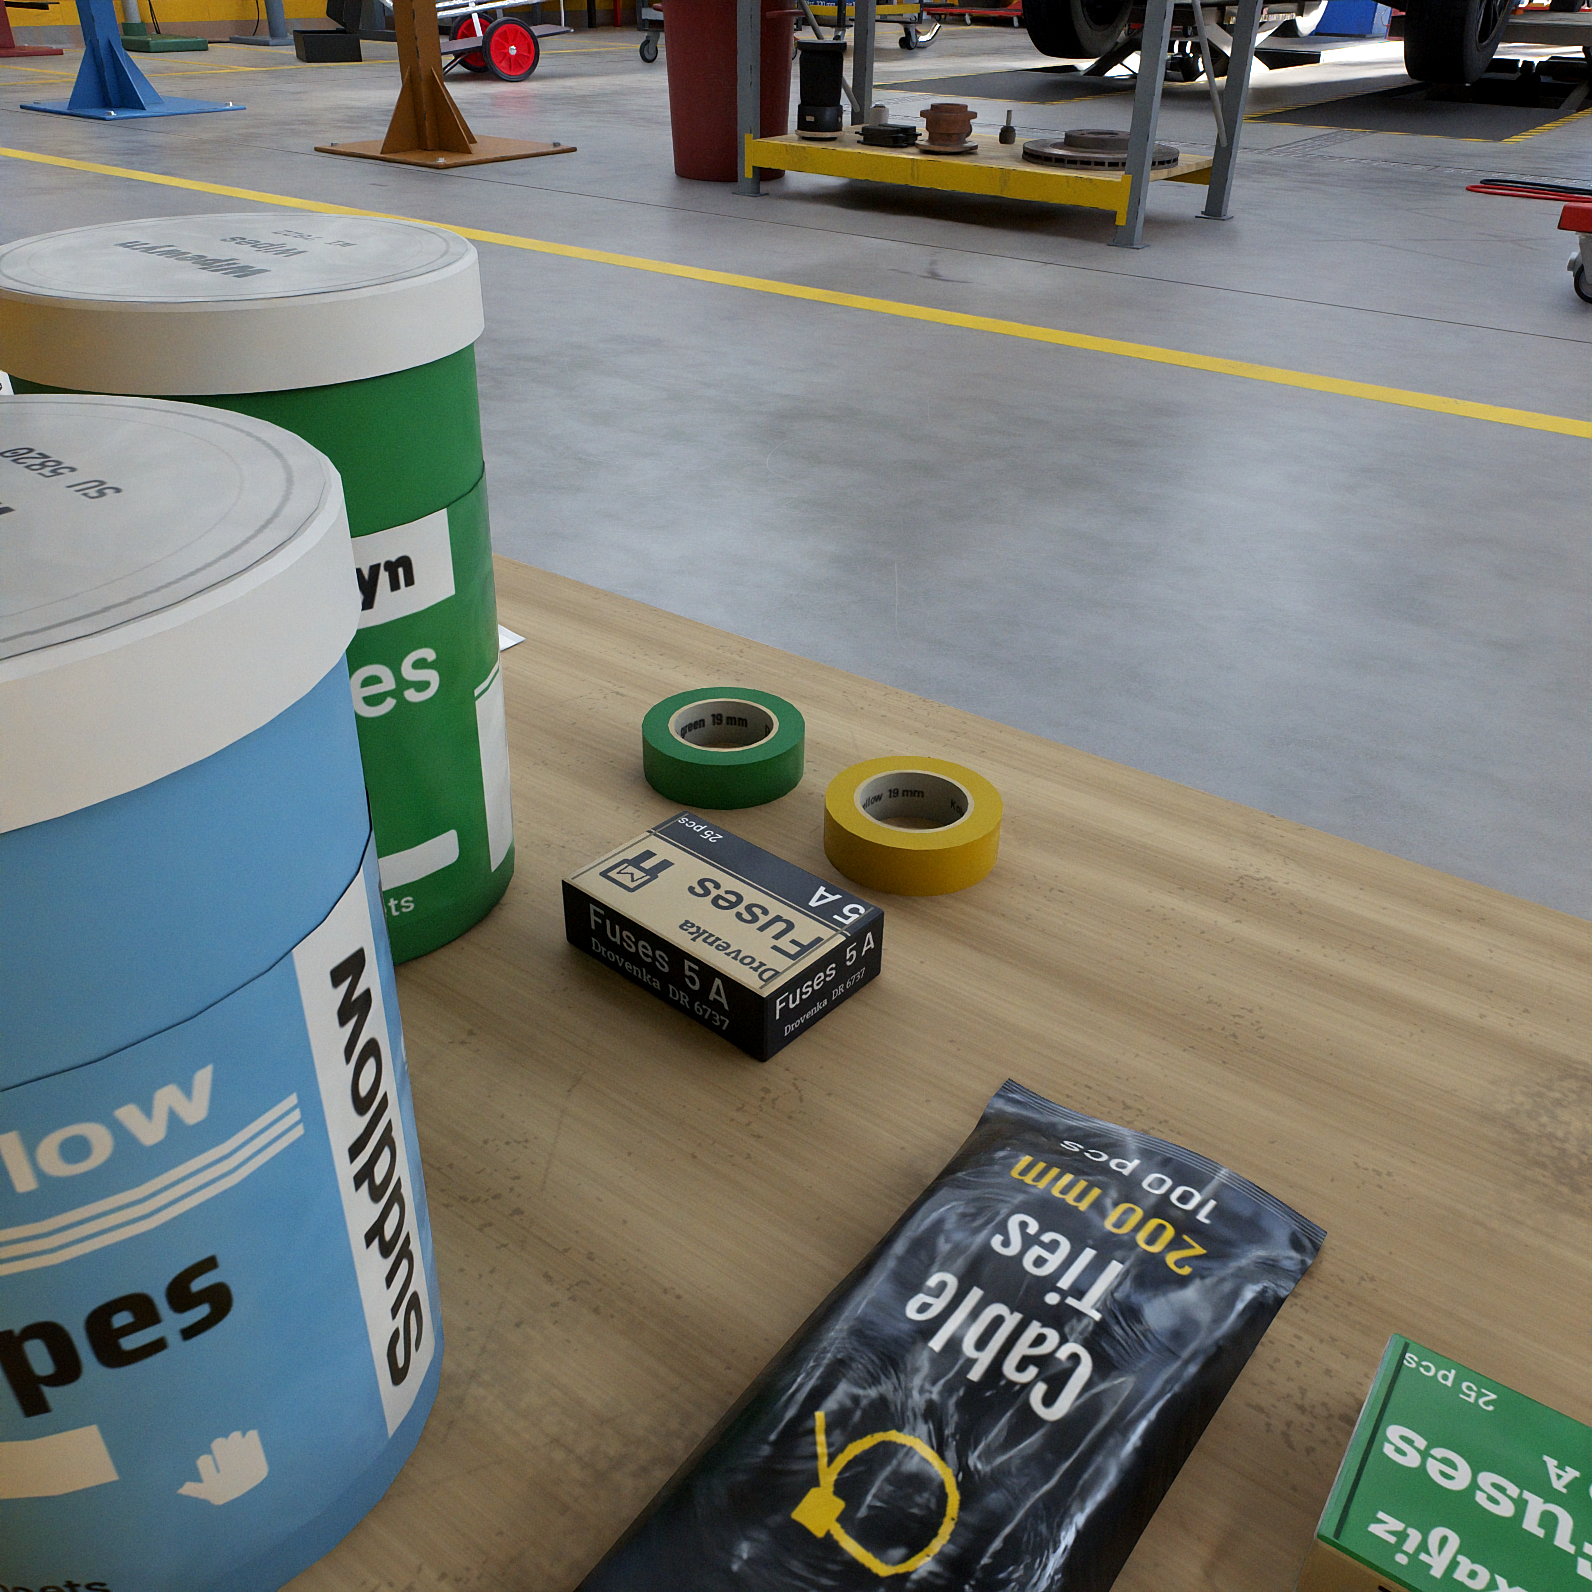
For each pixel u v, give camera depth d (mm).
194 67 5936
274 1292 229
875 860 460
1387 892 470
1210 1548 276
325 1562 270
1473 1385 280
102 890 178
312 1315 240
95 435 226
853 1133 370
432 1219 343
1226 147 2996
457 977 422
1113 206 2731
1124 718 1064
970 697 1088
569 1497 282
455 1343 313
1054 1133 370
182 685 172
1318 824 939
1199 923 453
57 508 198
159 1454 229
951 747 550
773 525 1402
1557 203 3362
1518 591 1292
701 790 503
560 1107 376
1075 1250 317
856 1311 299
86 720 164
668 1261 333
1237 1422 299
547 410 1728
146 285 322
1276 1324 321
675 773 504
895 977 426
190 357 313
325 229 388
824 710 574
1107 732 1044
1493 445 1679
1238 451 1639
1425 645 1187
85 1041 186
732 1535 257
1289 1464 291
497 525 1387
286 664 189
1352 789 980
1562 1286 332
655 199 3150
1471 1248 341
